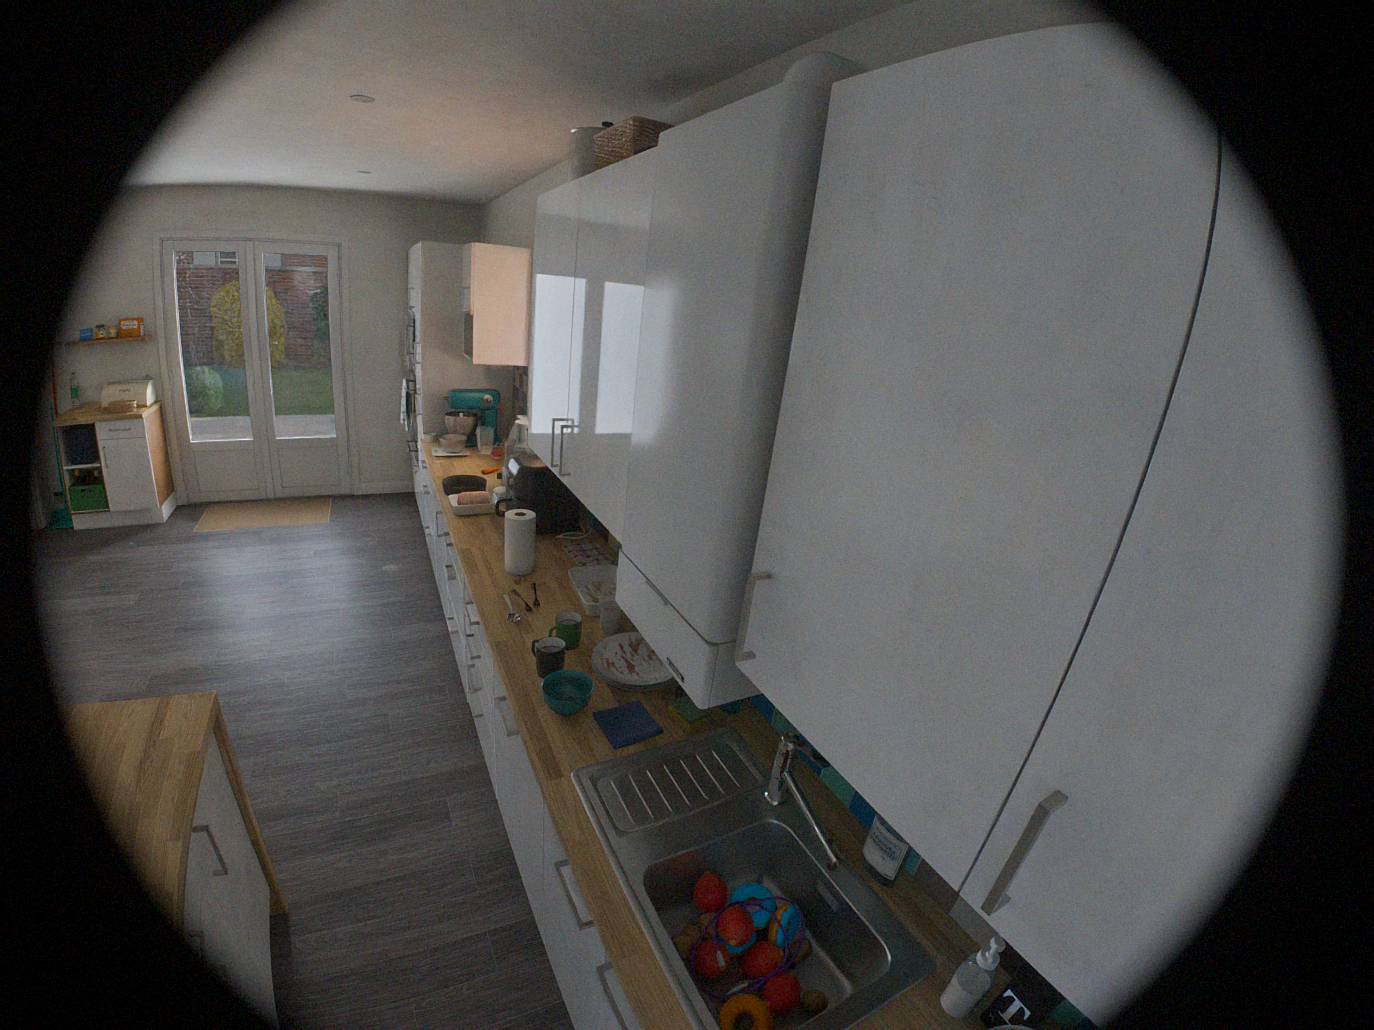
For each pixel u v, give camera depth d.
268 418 4.485
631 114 1.886
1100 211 0.442
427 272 3.400
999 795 0.570
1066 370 0.487
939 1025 0.822
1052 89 0.457
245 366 4.266
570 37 1.293
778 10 1.061
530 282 3.347
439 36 1.302
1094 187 0.442
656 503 1.179
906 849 1.035
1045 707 0.524
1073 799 0.499
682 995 0.850
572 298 1.643
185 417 4.166
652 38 1.266
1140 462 0.438
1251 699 0.368
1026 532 0.534
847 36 1.088
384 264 4.497
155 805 0.983
